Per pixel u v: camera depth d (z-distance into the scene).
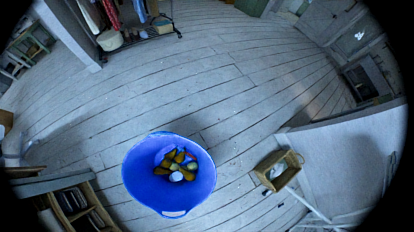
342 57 2.220
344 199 0.340
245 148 0.917
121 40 1.021
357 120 0.297
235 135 0.951
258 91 1.129
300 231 0.575
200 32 1.404
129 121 0.904
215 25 1.525
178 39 1.306
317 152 0.590
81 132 0.809
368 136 0.244
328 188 0.502
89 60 0.869
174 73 1.106
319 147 0.567
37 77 0.931
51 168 0.609
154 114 0.947
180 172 0.735
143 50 1.195
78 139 0.782
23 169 0.166
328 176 0.508
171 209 0.414
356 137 0.311
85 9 0.451
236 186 0.797
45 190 0.228
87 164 0.720
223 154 0.886
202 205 0.720
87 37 0.836
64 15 0.398
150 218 0.629
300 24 1.983
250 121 1.005
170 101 1.001
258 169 0.777
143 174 0.606
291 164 0.793
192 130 0.932
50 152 0.667
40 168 0.268
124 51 1.175
